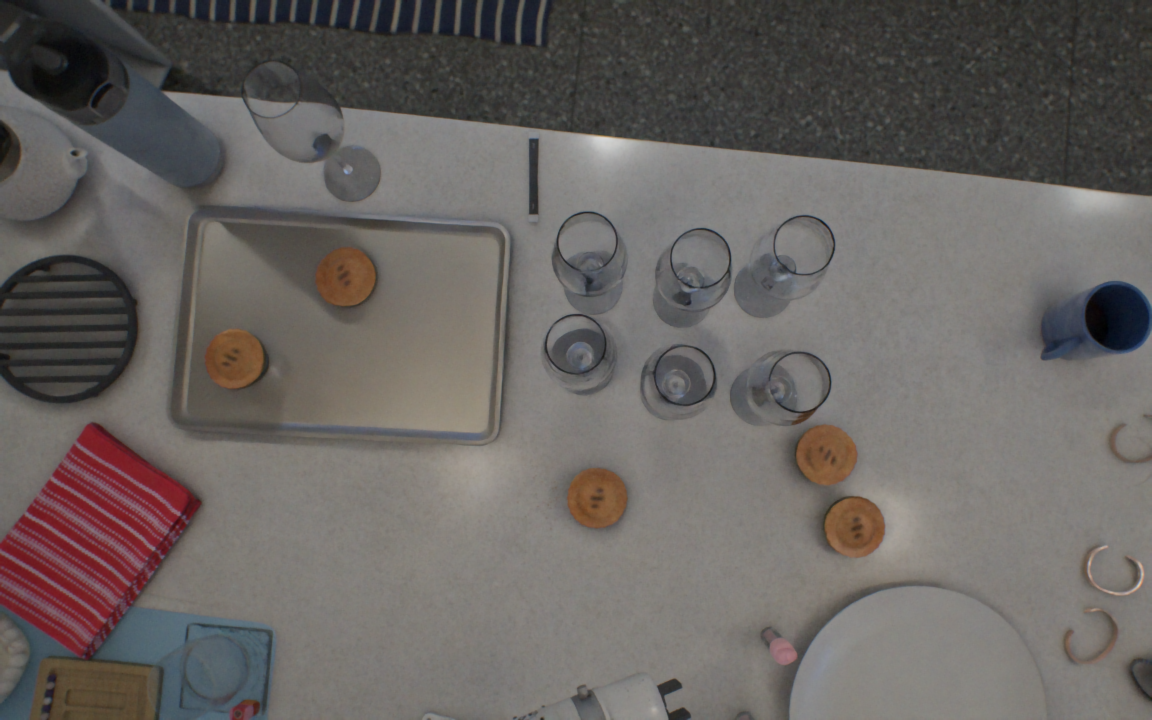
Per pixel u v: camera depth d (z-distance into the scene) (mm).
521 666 925
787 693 923
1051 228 958
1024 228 958
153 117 808
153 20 1916
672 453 941
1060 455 941
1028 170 1891
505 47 1911
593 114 1900
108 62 737
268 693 922
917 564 933
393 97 1903
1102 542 934
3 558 920
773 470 940
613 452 941
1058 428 943
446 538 935
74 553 922
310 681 924
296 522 936
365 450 941
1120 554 933
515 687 924
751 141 1896
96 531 923
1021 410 944
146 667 914
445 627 928
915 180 962
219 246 955
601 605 930
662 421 943
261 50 1910
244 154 964
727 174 962
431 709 922
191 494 919
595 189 961
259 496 938
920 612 916
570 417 944
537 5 1906
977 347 949
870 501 910
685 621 929
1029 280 954
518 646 927
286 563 933
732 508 937
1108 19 1915
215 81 1906
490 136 965
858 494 938
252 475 940
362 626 928
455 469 940
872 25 1914
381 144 965
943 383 946
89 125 762
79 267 955
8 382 929
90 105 728
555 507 937
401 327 949
